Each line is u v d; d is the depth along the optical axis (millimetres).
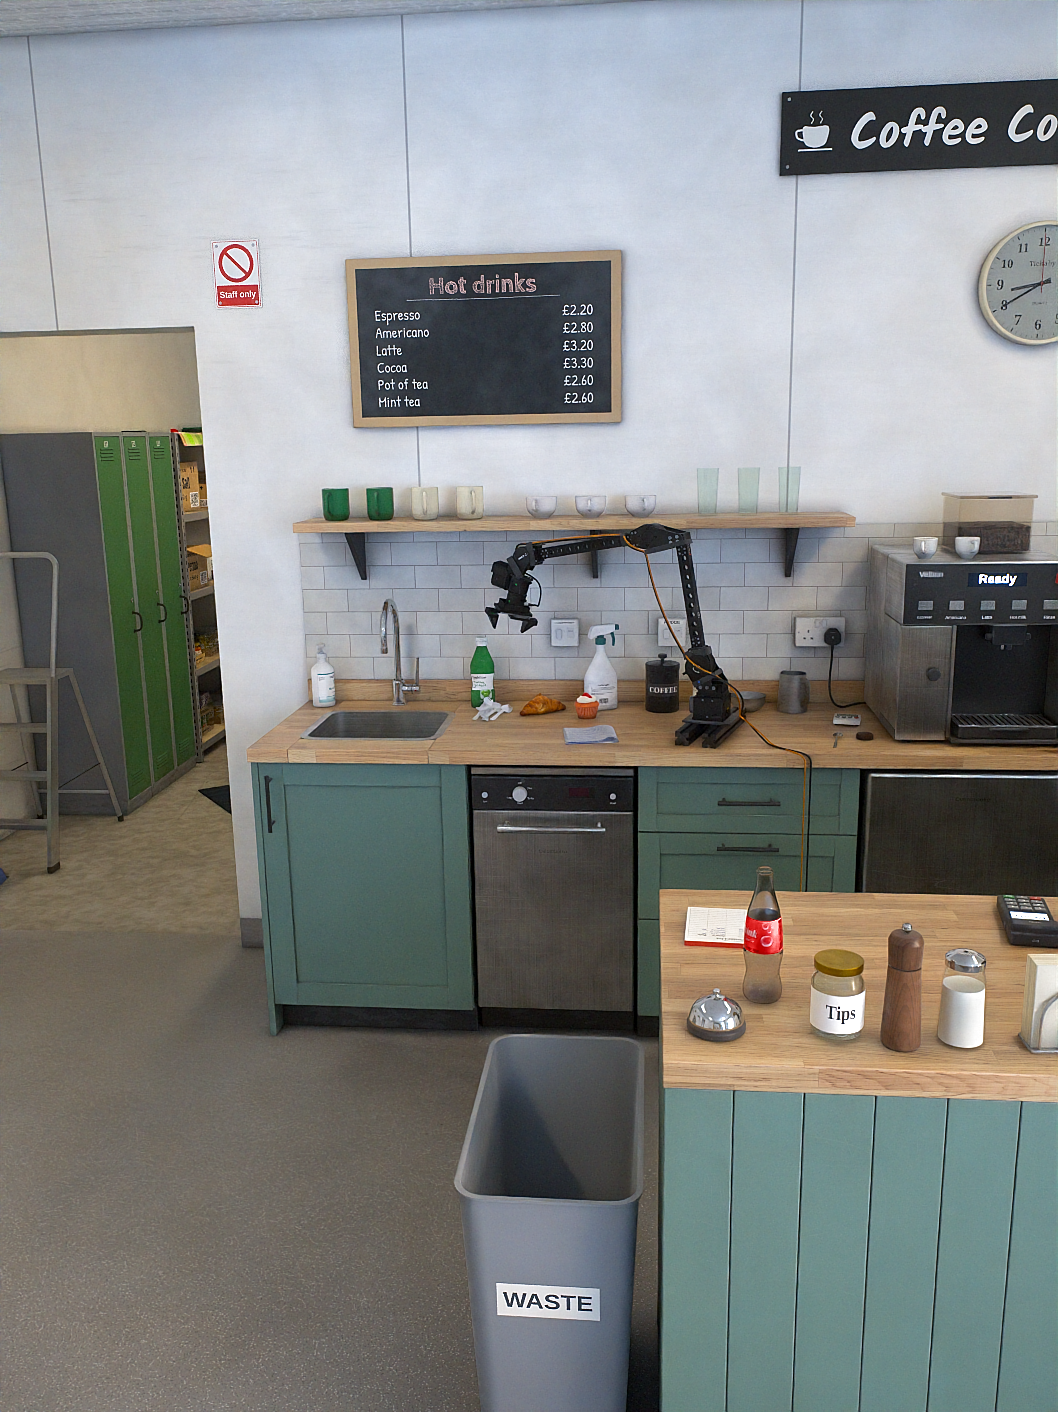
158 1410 2203
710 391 3632
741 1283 1707
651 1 3407
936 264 3486
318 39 3521
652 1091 3242
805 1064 1625
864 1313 1700
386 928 3478
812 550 3700
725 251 3538
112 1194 2841
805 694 3657
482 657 3770
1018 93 3350
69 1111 3199
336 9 3429
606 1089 2289
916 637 3197
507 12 3452
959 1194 1640
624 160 3510
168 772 6201
